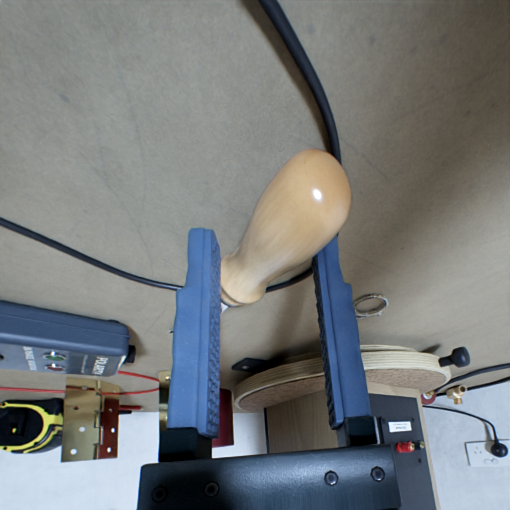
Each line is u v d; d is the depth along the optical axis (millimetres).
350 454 86
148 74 78
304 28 73
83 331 189
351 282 191
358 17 72
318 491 83
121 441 562
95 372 231
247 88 84
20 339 168
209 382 103
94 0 65
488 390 793
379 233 148
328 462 85
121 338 204
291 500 81
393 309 238
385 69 83
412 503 348
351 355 108
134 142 95
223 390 454
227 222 131
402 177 118
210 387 104
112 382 361
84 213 119
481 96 92
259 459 84
